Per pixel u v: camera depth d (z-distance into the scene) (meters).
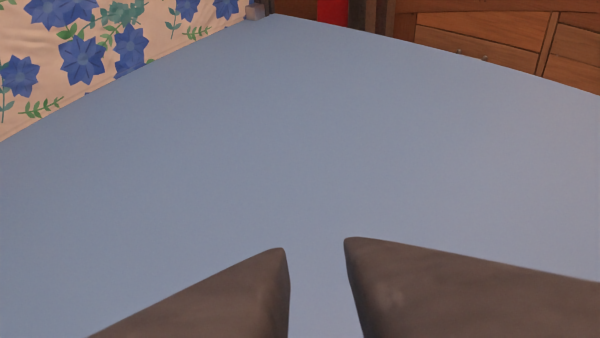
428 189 0.518
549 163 0.553
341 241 0.456
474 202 0.497
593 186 0.511
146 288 0.412
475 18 1.466
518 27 1.391
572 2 1.227
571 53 1.323
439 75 0.770
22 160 0.598
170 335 0.051
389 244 0.086
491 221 0.471
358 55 0.848
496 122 0.638
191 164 0.574
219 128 0.644
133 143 0.620
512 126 0.628
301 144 0.603
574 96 0.707
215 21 0.975
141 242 0.462
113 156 0.596
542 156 0.566
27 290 0.407
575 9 1.233
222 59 0.855
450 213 0.484
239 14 1.034
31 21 0.616
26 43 0.624
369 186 0.527
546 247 0.435
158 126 0.656
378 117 0.655
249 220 0.486
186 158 0.585
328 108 0.681
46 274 0.424
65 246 0.457
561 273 0.406
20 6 0.590
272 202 0.509
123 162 0.583
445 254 0.071
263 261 0.088
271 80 0.768
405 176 0.540
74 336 0.366
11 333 0.364
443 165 0.555
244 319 0.055
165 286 0.414
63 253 0.449
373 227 0.471
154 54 0.865
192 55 0.880
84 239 0.466
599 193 0.500
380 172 0.548
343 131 0.626
